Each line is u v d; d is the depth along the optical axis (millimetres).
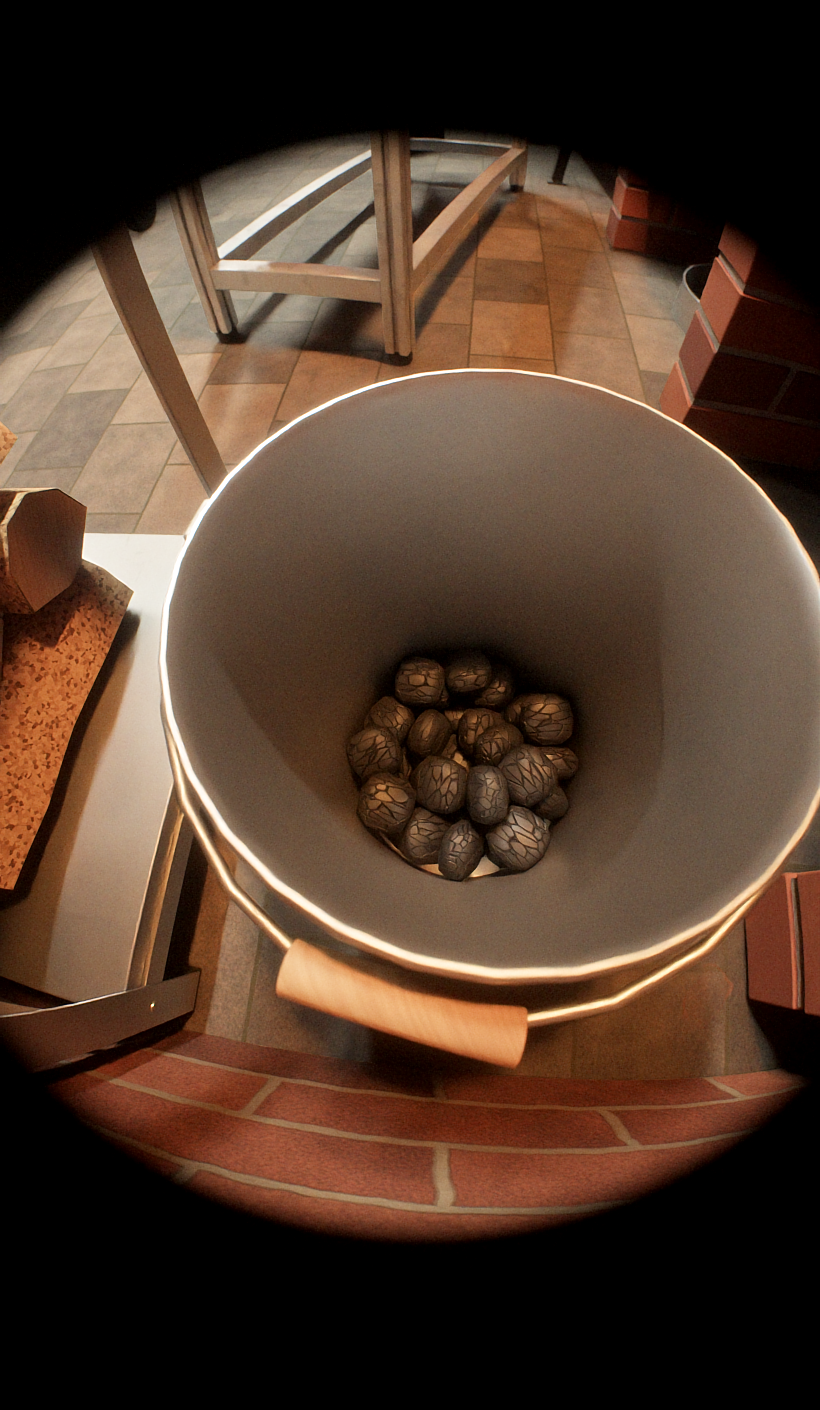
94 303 945
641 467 260
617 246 972
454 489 314
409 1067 395
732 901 144
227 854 472
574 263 948
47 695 356
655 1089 359
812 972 328
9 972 318
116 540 485
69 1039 245
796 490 666
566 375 769
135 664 425
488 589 399
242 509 231
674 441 238
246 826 166
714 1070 384
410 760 469
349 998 161
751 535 223
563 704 428
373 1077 362
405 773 463
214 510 215
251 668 258
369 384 761
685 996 413
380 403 252
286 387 764
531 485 307
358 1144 249
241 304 888
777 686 209
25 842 334
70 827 366
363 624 384
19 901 341
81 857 356
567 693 440
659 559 286
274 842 175
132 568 469
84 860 355
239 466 222
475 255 959
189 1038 386
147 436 726
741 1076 373
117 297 239
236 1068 339
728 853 173
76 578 384
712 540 247
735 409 620
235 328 817
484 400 262
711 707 258
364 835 375
